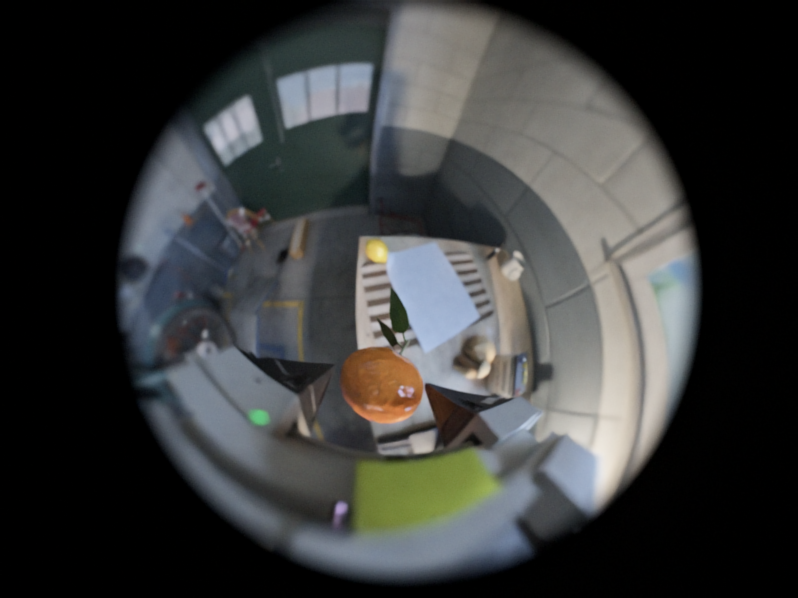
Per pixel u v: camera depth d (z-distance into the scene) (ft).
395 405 0.206
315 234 4.652
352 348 3.505
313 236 4.599
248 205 2.340
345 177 3.972
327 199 4.720
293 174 2.703
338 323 3.681
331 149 2.504
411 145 2.728
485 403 0.165
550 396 0.674
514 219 1.564
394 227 5.453
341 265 4.377
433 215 4.816
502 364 0.927
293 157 1.994
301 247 3.936
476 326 1.263
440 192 3.971
